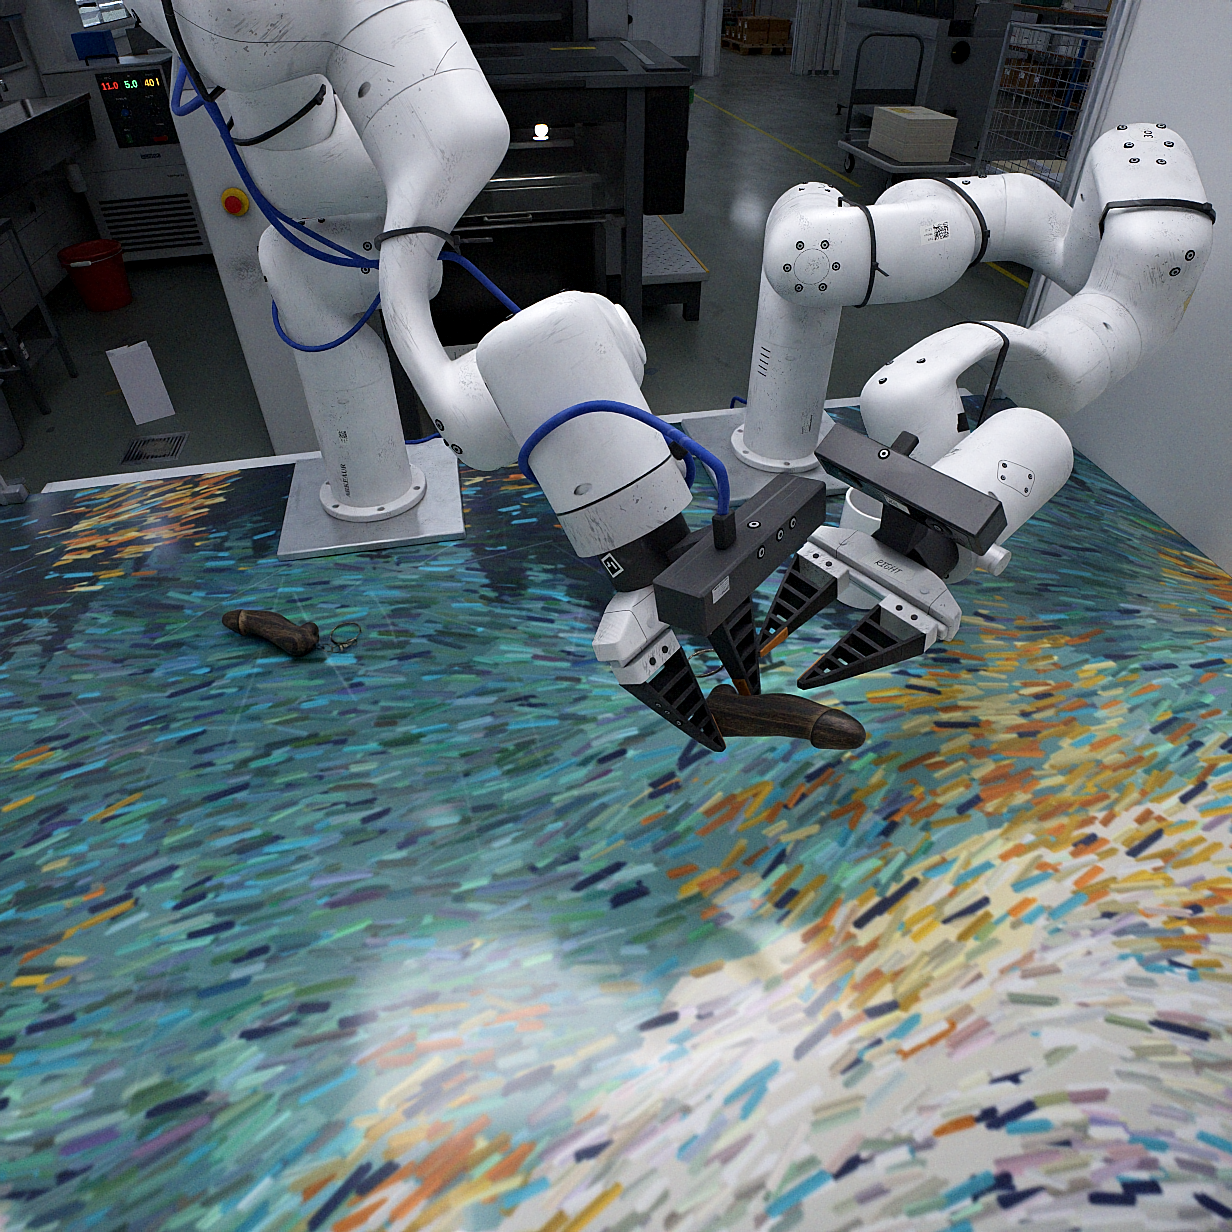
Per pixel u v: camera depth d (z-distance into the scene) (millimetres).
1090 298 651
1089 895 557
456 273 2730
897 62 6330
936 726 679
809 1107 457
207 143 1875
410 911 552
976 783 633
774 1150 440
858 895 561
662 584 375
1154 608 796
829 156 6009
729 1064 476
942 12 5792
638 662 439
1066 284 776
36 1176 423
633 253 2222
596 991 510
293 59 419
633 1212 418
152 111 3540
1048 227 759
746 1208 419
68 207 3907
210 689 713
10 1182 420
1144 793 624
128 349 2648
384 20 412
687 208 4806
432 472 971
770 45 11508
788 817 611
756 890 565
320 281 726
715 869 577
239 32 390
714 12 9148
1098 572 840
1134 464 946
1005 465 531
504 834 600
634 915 551
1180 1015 491
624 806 619
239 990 508
